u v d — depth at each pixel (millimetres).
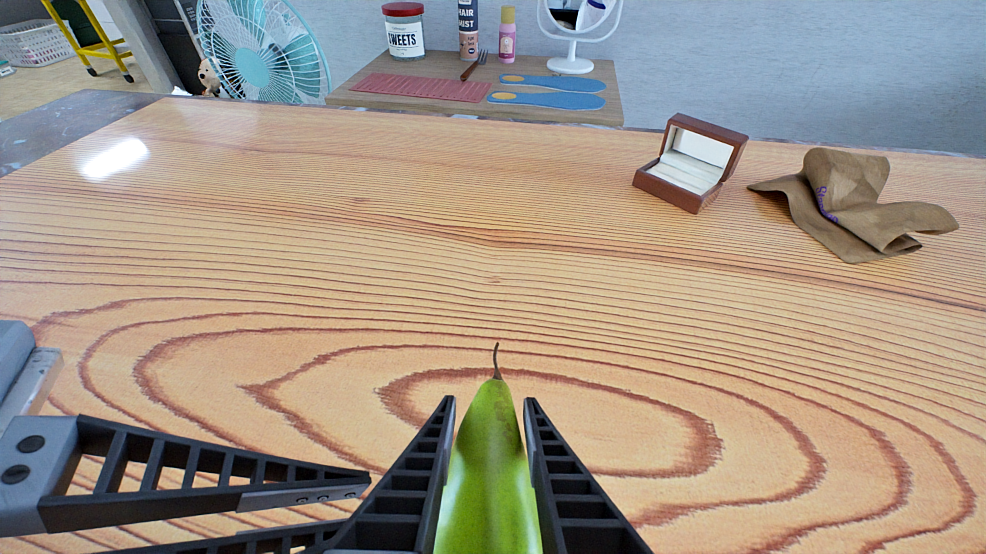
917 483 245
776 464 254
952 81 932
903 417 277
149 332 327
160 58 2622
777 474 249
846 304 354
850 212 426
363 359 310
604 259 397
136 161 538
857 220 416
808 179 481
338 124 627
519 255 400
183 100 699
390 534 99
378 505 108
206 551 102
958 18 851
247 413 277
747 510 234
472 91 833
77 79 3172
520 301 355
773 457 257
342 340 323
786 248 411
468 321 338
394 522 98
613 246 412
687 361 310
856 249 404
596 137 598
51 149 569
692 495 240
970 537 224
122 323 334
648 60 1015
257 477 117
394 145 575
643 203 470
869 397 288
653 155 557
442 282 372
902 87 958
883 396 289
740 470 251
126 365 304
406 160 543
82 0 2707
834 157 462
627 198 477
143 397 285
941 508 235
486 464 144
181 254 399
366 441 263
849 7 871
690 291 365
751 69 989
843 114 1023
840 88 983
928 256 403
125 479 245
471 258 397
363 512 102
